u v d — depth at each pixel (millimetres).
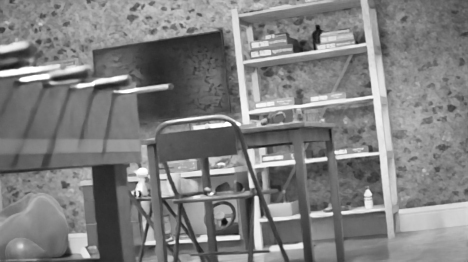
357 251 4653
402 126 5525
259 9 6030
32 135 2281
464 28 5431
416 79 5526
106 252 2774
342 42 5426
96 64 6333
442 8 5503
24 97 2274
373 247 4743
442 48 5480
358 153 5248
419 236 4977
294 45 5551
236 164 5954
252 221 3367
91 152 2581
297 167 3647
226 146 3362
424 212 5357
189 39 6059
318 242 5416
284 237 5712
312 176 5729
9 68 1892
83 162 2523
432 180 5398
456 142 5365
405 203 5448
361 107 5654
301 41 5874
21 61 1883
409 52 5566
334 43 5445
